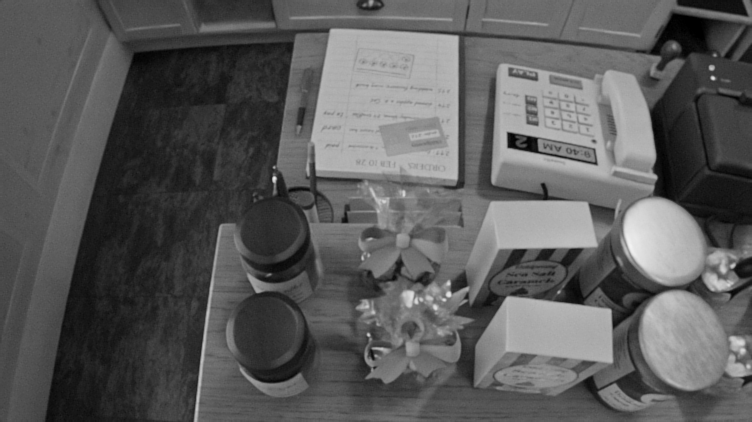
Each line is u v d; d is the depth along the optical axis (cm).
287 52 187.5
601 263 35.4
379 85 67.0
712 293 36.8
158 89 184.8
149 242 166.4
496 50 71.0
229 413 39.3
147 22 170.5
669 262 31.2
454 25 170.8
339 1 163.7
